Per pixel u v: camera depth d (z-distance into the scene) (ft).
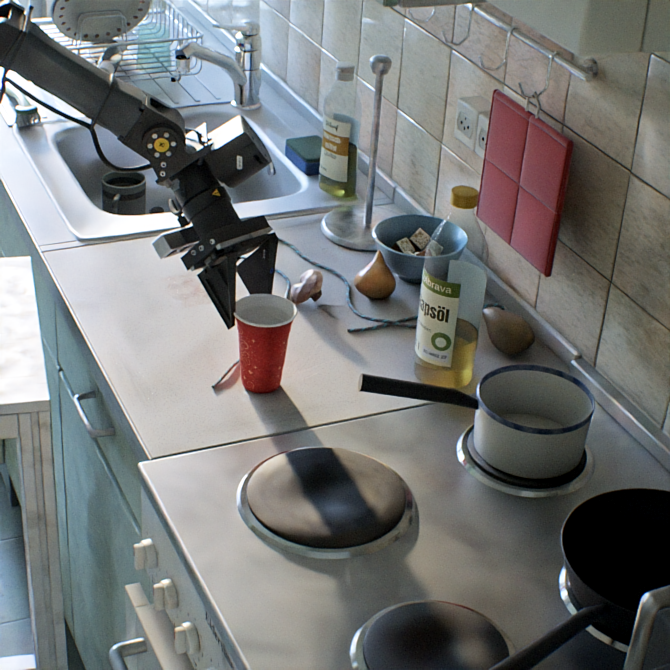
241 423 5.429
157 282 6.386
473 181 6.521
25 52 5.075
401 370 5.849
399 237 6.694
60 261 6.507
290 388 5.673
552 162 5.522
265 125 8.146
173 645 5.149
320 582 4.634
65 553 7.682
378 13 7.165
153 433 5.330
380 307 6.313
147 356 5.817
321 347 5.972
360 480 5.092
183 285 6.377
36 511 5.619
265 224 5.560
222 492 5.034
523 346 5.948
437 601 4.560
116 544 6.328
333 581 4.643
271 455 5.255
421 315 5.640
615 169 5.430
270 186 7.977
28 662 7.587
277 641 4.370
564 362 5.968
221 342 5.955
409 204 7.129
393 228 6.667
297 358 5.881
